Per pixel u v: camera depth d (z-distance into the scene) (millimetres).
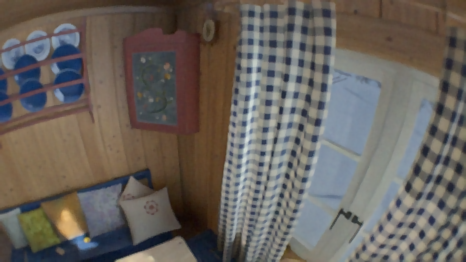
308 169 503
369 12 338
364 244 367
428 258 191
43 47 741
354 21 375
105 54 1090
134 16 1112
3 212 679
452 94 138
